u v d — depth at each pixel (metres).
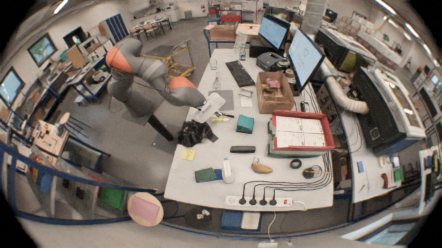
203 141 0.878
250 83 1.111
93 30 3.413
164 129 1.550
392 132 0.450
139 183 1.482
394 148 0.528
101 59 2.087
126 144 1.809
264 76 1.059
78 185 0.630
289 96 0.914
